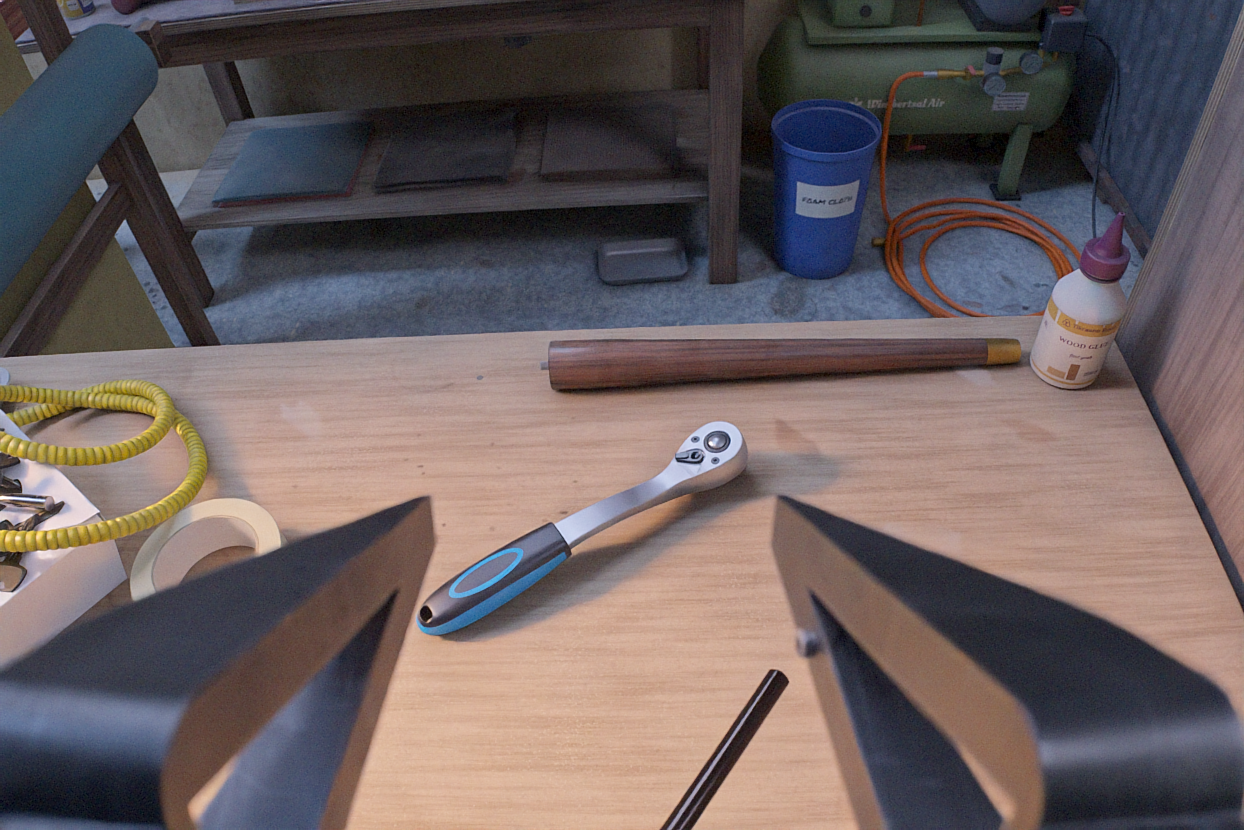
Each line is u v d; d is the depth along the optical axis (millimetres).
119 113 1379
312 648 98
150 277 2363
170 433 779
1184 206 676
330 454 749
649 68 2462
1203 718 71
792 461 712
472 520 694
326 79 2495
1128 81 2017
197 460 726
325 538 117
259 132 2360
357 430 766
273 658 88
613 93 2399
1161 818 70
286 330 2168
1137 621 595
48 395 773
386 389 797
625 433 743
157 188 2016
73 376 841
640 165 2108
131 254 2445
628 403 765
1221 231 627
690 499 693
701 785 281
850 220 2040
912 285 2124
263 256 2383
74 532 600
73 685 73
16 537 584
